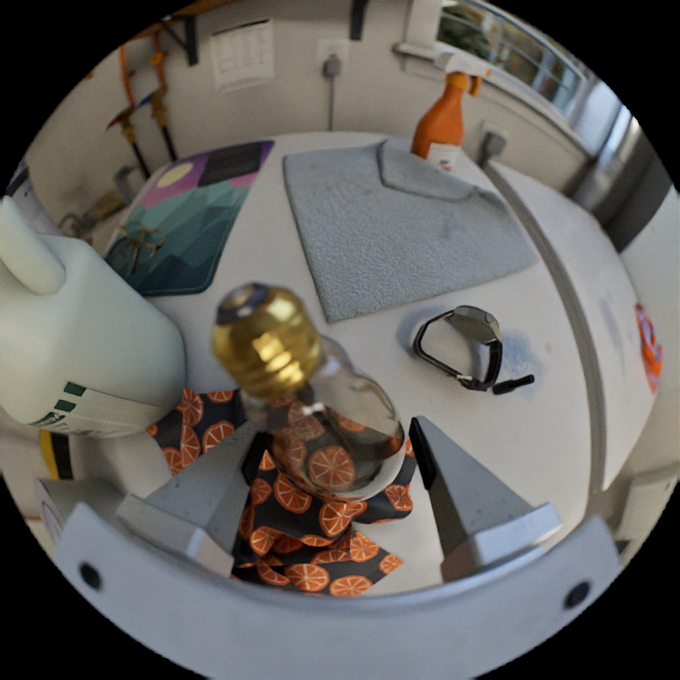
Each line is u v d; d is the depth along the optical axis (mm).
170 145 310
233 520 53
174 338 158
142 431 138
